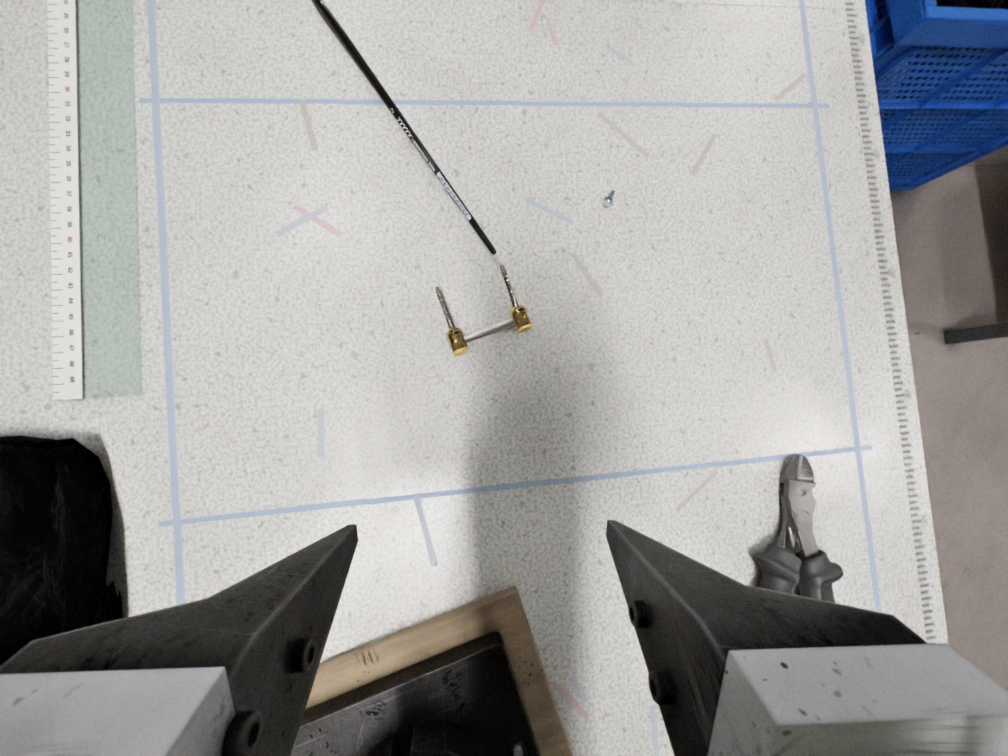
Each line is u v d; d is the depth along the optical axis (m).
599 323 0.294
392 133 0.284
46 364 0.250
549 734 0.265
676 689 0.081
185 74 0.269
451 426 0.277
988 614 1.224
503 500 0.279
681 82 0.312
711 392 0.301
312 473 0.265
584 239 0.296
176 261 0.262
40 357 0.250
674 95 0.311
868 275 0.322
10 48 0.258
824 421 0.310
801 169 0.320
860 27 0.334
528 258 0.290
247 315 0.266
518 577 0.277
